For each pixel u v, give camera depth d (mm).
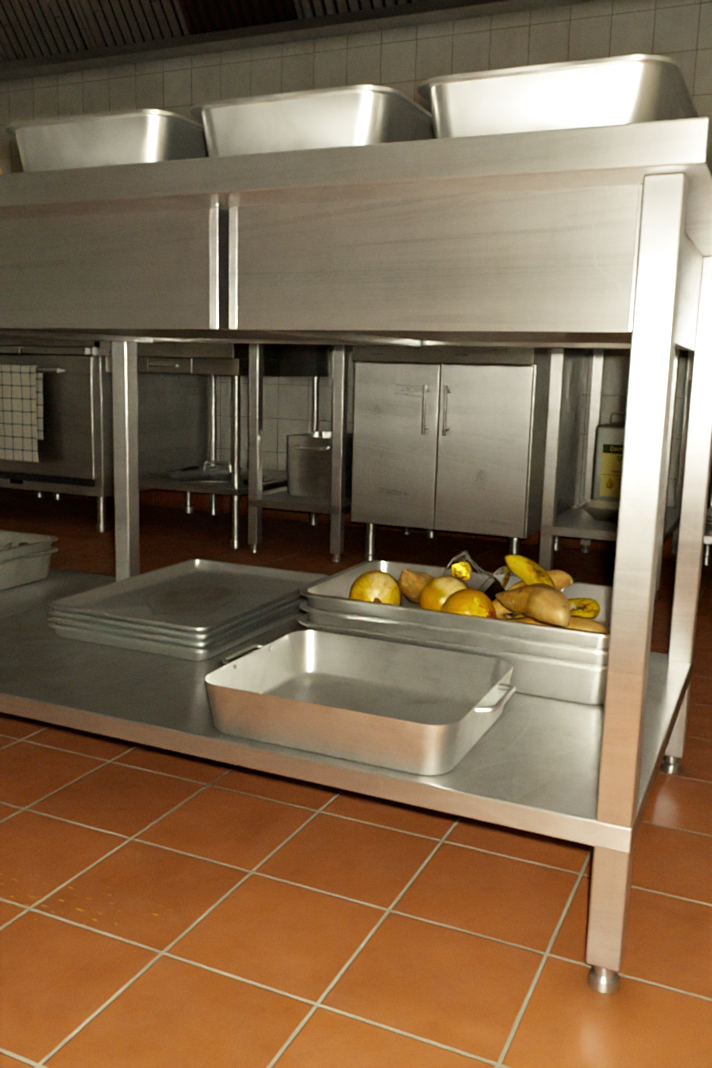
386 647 1411
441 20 3615
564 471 3459
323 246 1098
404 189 1004
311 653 1459
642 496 941
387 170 970
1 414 3732
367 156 977
